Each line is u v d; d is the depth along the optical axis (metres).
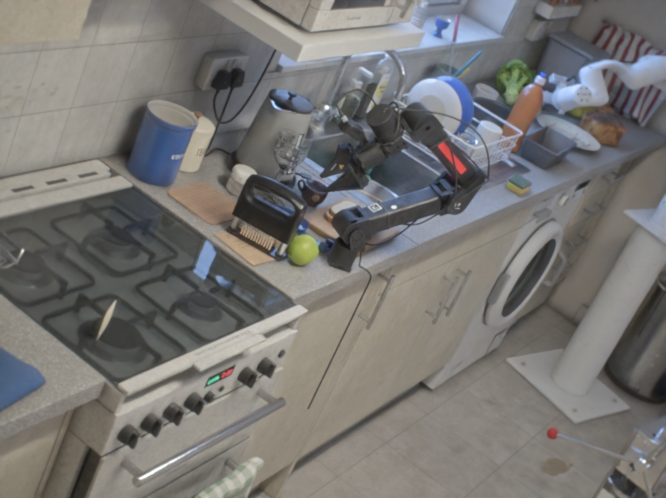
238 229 2.803
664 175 5.067
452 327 4.070
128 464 2.259
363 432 4.012
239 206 2.749
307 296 2.706
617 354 5.050
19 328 2.169
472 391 4.524
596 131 4.532
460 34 4.336
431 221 3.310
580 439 4.536
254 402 2.659
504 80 4.548
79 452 2.219
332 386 3.364
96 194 2.702
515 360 4.839
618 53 4.978
